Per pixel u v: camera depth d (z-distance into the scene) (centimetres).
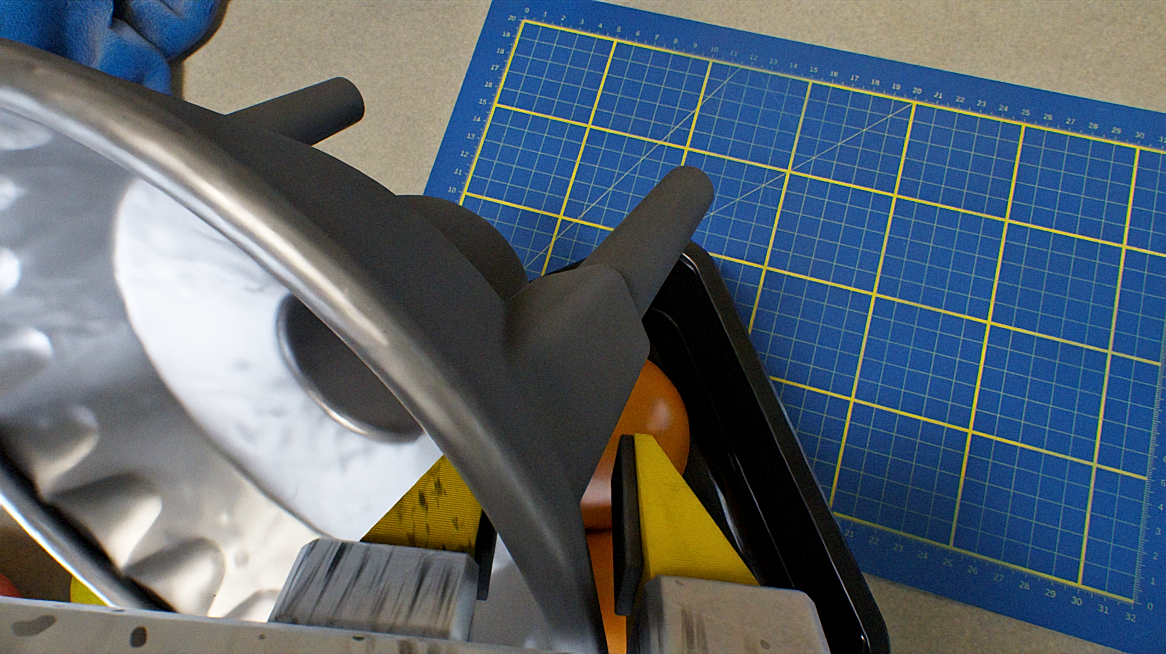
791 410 30.2
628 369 10.6
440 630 6.5
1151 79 32.7
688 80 34.2
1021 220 31.4
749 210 32.4
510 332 9.2
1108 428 29.1
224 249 13.2
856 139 32.9
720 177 32.9
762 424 25.5
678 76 34.3
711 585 7.4
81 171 11.5
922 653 27.9
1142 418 29.1
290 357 15.3
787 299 31.3
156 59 35.2
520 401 8.2
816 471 29.5
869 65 33.7
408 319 6.5
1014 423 29.4
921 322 30.7
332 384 16.0
